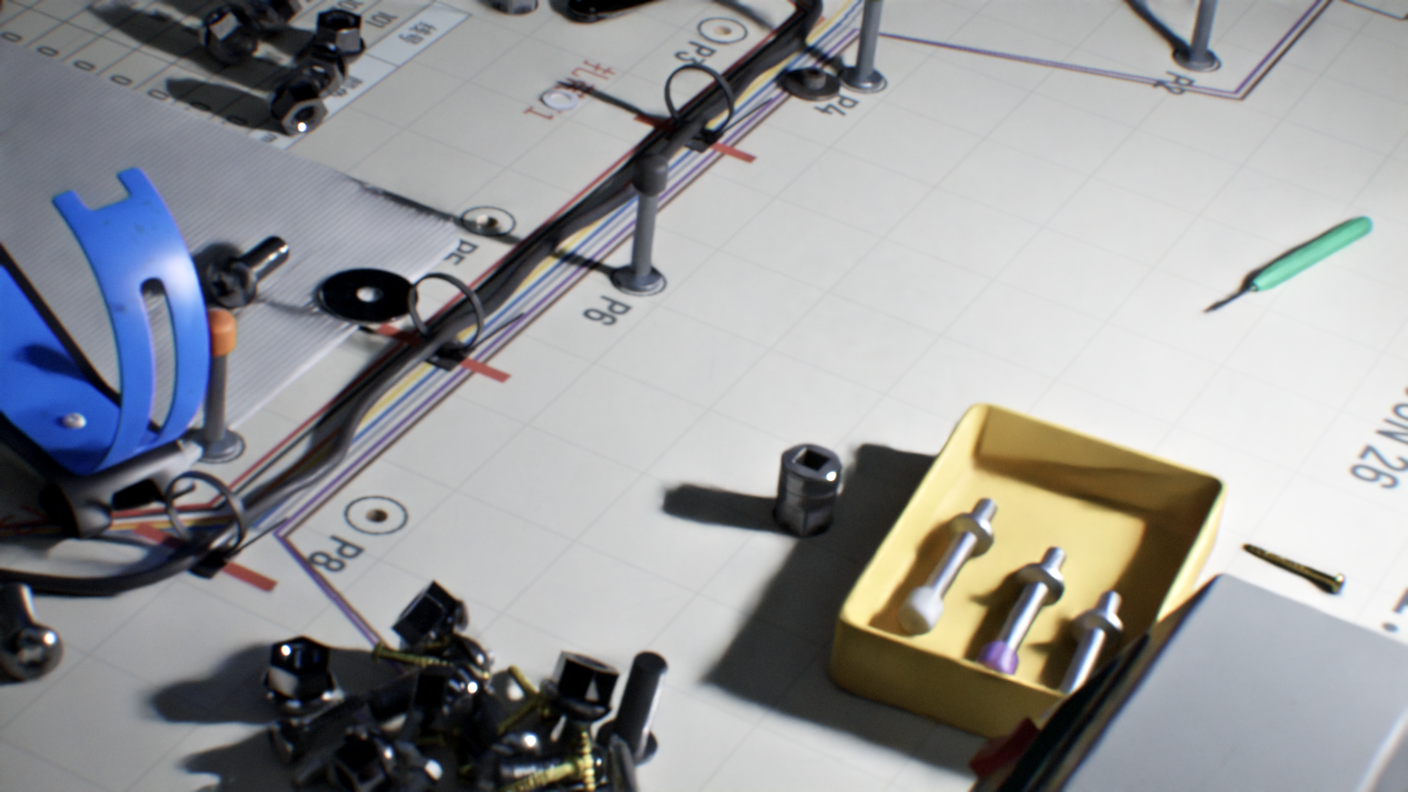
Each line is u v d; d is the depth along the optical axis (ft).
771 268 4.542
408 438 4.150
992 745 3.406
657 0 5.083
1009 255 4.630
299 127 4.683
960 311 4.505
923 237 4.644
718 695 3.818
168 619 3.827
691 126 4.757
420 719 3.660
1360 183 4.884
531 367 4.299
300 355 4.248
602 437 4.193
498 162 4.688
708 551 4.030
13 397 3.997
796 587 3.991
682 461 4.170
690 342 4.381
